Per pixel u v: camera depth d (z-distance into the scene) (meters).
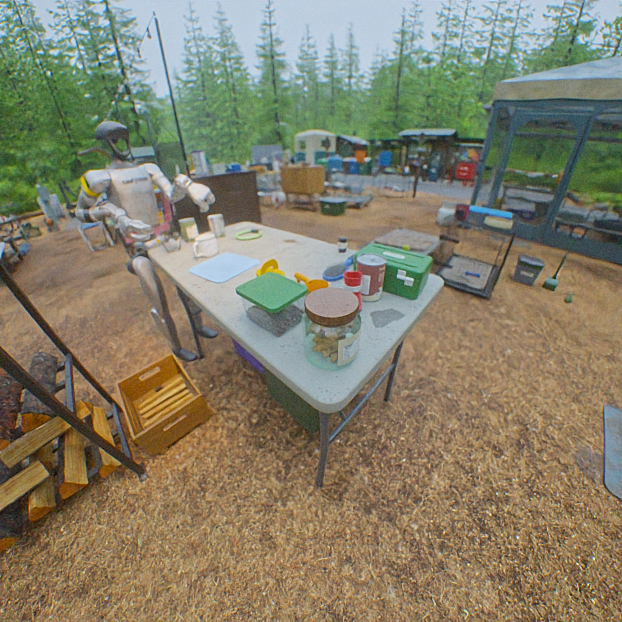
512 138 2.920
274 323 0.509
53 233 5.010
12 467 0.658
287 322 0.517
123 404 0.914
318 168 4.471
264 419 1.086
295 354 0.467
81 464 0.752
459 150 10.294
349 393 0.393
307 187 4.493
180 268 0.840
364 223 4.043
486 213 1.927
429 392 1.190
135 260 1.031
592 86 2.111
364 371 0.427
